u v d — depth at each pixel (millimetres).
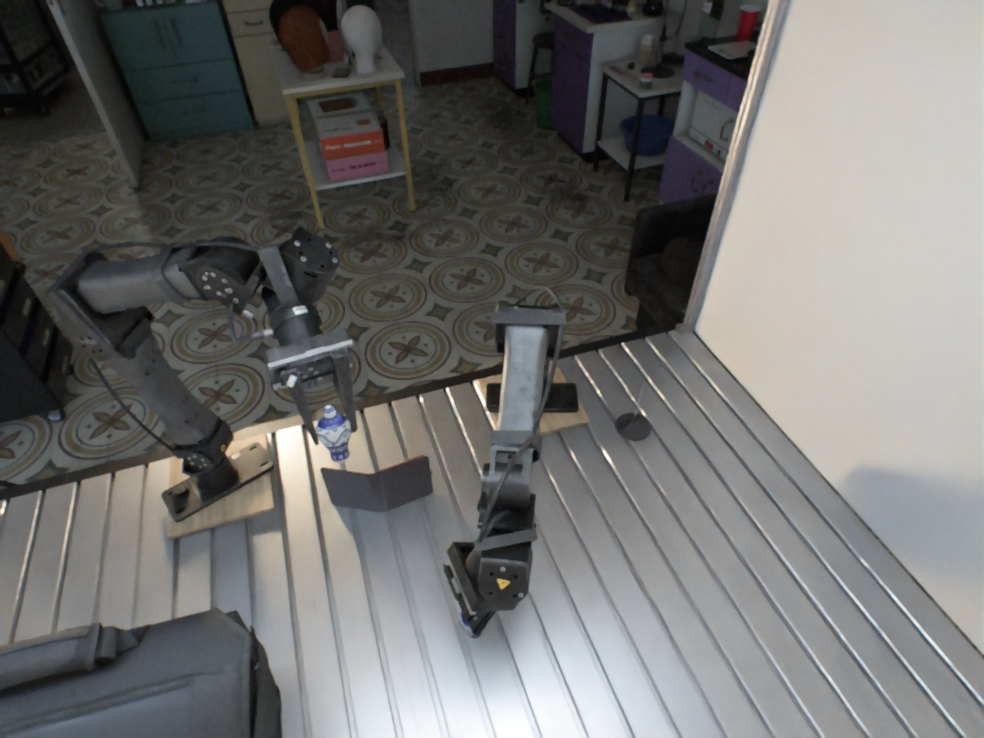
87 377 2583
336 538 1045
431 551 1025
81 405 2468
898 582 971
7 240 3341
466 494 1104
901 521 974
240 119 4280
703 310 1354
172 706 616
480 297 2925
